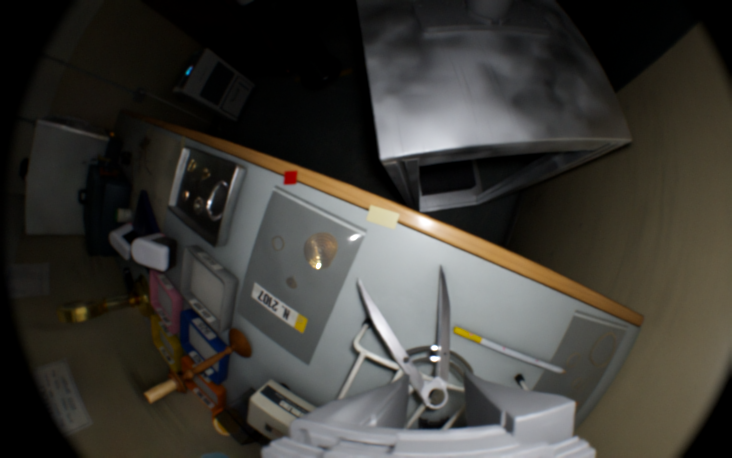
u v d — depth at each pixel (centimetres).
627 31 25.6
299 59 98.6
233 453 23.5
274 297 27.0
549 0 16.4
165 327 33.3
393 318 24.2
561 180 63.3
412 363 16.5
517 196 102.3
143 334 35.4
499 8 15.1
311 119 127.1
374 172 117.8
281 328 27.1
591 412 16.9
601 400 16.6
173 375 15.1
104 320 26.0
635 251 23.7
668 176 16.2
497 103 18.8
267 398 22.4
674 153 14.1
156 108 86.8
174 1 40.7
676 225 13.7
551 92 17.4
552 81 17.3
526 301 21.1
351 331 25.1
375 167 117.8
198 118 125.7
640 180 24.8
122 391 16.1
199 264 30.4
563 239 53.1
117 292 38.1
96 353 16.5
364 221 25.2
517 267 21.6
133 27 36.3
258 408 20.5
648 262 19.4
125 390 17.1
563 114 17.2
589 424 15.4
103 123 51.2
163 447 13.3
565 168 31.2
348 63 123.8
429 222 23.7
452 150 20.3
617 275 27.2
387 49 21.3
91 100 35.6
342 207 25.7
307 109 128.1
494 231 104.5
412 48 20.8
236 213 29.2
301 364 26.5
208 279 29.8
